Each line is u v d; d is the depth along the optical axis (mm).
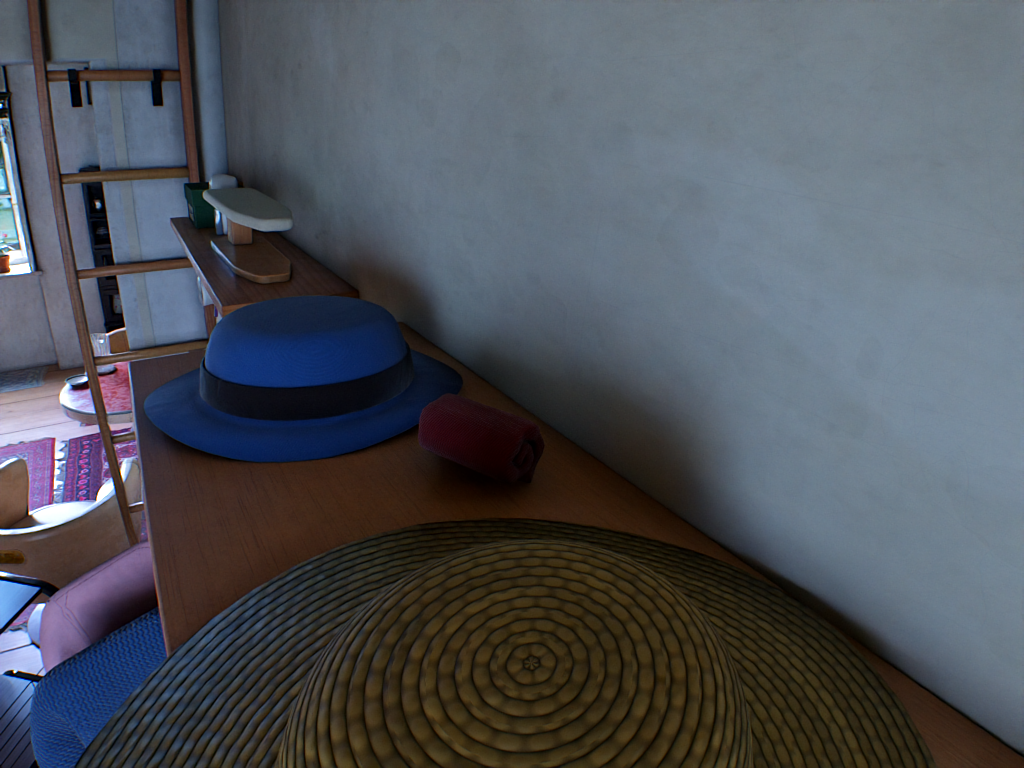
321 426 513
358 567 351
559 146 481
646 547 397
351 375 524
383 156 781
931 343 273
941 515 280
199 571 353
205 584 343
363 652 198
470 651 200
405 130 713
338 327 530
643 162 409
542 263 529
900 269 280
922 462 285
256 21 1261
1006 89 224
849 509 324
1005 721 261
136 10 1529
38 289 4642
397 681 187
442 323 716
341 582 338
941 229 260
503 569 240
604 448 500
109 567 619
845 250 302
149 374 611
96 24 1487
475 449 437
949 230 257
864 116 279
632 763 165
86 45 1492
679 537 413
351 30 806
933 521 284
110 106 1583
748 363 367
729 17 330
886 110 270
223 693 267
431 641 204
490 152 567
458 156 618
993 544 260
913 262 274
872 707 270
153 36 1578
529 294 554
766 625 325
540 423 561
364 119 816
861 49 273
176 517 399
